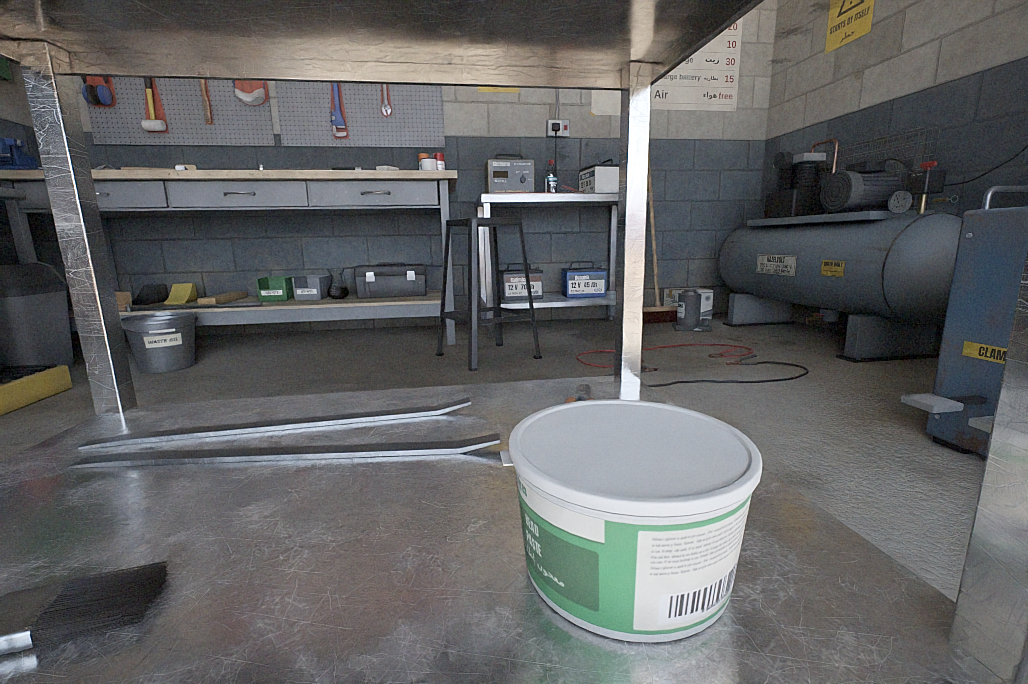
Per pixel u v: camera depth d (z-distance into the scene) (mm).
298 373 2045
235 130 2729
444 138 2928
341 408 721
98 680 274
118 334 722
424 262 3062
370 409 714
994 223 1070
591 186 2749
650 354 2258
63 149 642
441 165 2817
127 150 2691
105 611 304
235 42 633
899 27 2263
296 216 2892
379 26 595
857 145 2523
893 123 2317
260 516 437
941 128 2096
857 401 1567
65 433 644
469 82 735
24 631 292
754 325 2931
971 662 274
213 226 2836
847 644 288
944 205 2100
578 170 3088
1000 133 1877
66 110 642
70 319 2273
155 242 2807
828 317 2340
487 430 626
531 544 326
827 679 266
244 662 284
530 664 279
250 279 2926
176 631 308
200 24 580
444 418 672
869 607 316
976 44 1945
